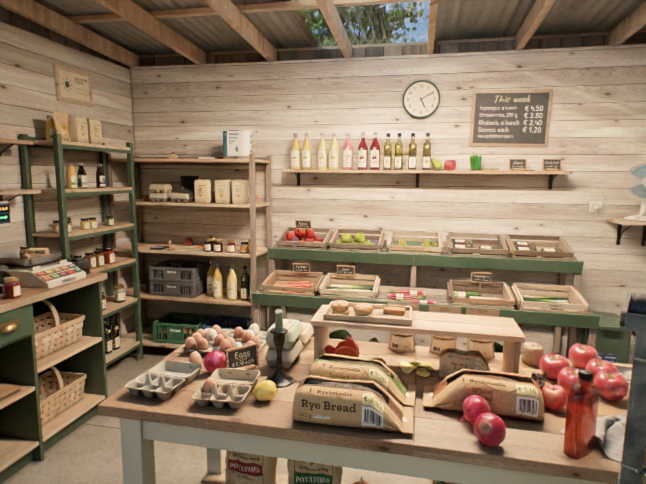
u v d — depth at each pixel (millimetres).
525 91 3251
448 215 3484
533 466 1103
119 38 3614
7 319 2115
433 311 1743
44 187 3029
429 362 1653
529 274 3421
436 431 1220
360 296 3003
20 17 2901
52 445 2502
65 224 2840
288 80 3598
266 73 3627
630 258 3265
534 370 1612
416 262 3208
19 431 2373
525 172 3174
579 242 3320
